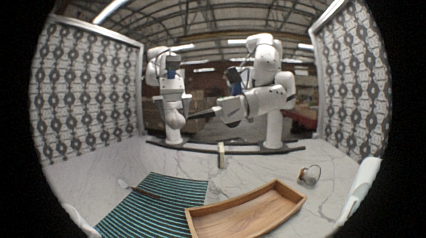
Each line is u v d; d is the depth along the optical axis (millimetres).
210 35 2770
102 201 157
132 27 7914
